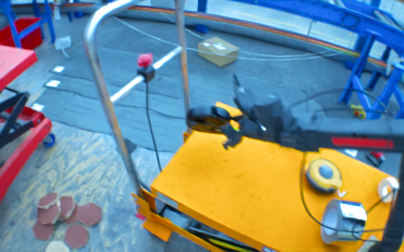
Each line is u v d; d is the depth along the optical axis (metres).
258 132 0.583
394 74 1.175
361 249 0.569
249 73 2.139
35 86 1.848
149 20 2.849
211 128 0.725
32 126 1.264
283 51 2.508
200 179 0.746
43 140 1.323
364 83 2.245
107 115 0.645
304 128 0.478
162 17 2.015
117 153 1.441
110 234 1.089
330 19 1.611
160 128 1.606
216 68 2.154
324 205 0.696
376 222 0.646
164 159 1.439
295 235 0.627
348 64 2.389
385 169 1.464
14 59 1.000
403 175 0.363
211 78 2.029
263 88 1.986
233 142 0.619
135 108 1.723
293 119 0.551
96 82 0.576
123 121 1.626
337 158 0.833
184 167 0.773
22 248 0.946
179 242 1.099
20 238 0.981
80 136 1.508
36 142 1.240
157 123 1.635
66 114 1.634
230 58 2.206
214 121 0.682
